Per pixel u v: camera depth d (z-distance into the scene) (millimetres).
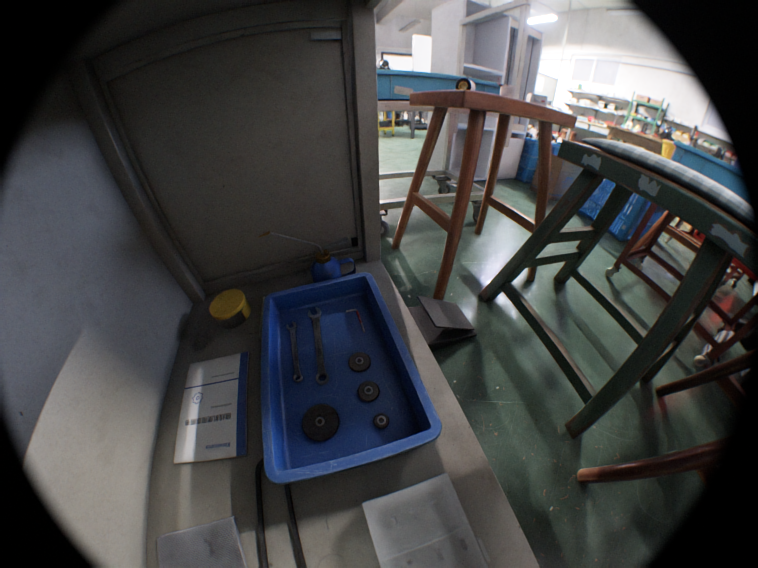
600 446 320
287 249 586
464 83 427
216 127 346
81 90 173
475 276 730
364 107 380
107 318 266
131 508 184
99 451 180
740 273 538
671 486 207
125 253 328
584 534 216
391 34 5448
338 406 353
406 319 497
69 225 202
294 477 234
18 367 106
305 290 488
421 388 319
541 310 607
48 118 134
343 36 295
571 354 490
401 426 326
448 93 351
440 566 189
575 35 3018
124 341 294
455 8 738
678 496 186
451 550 202
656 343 223
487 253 826
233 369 410
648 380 381
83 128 205
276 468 246
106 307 267
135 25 146
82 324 214
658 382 381
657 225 633
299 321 488
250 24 239
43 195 153
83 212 229
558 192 1264
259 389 386
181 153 351
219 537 202
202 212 446
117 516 156
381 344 440
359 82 345
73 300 204
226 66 280
